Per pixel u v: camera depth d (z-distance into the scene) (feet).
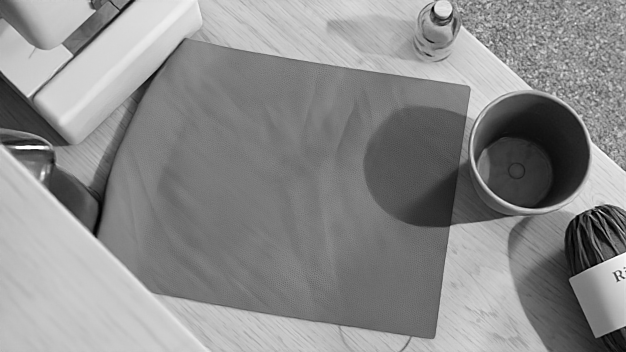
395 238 3.803
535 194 3.814
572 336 3.744
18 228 1.216
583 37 6.497
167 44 3.781
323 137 3.870
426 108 3.893
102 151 3.865
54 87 3.619
